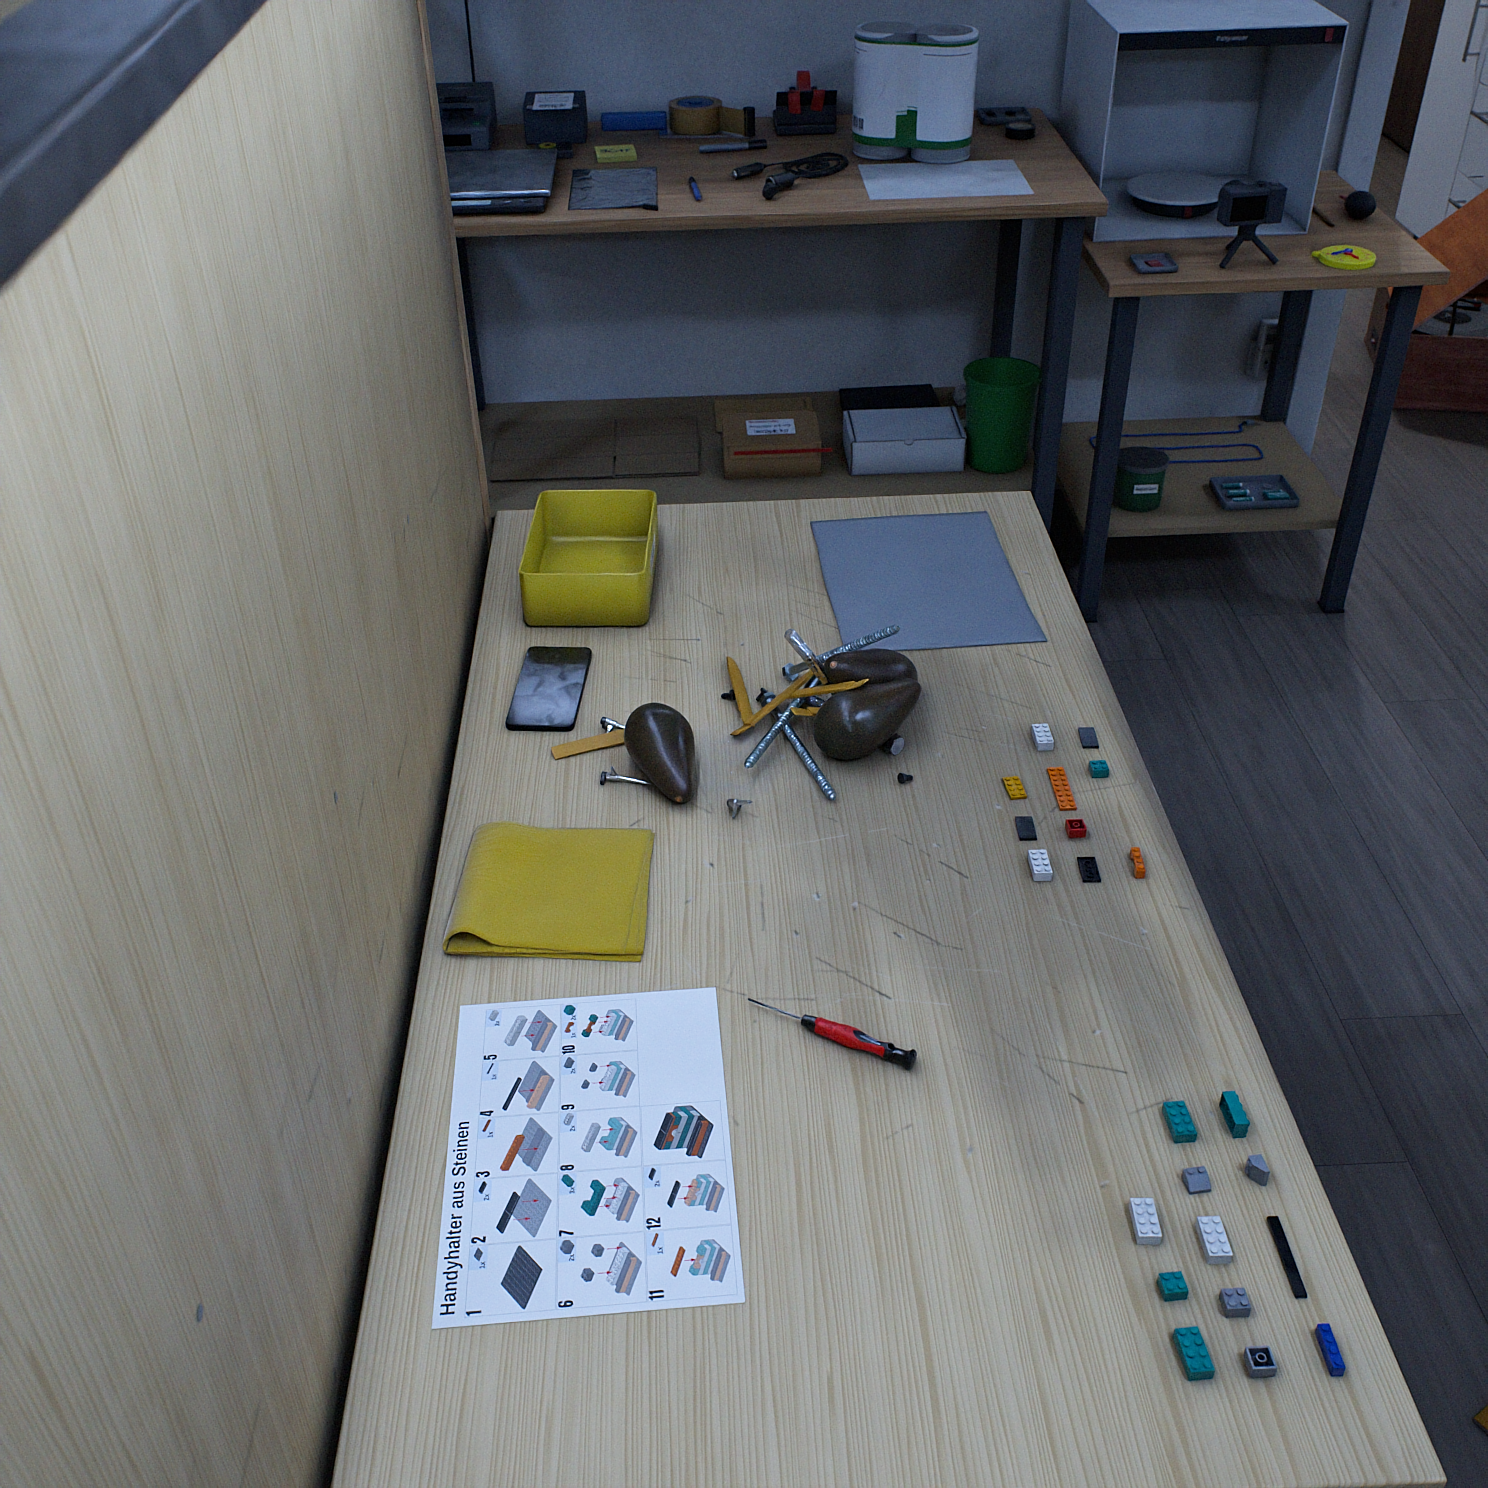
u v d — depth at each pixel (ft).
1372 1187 7.140
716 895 4.587
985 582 5.977
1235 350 12.054
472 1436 3.261
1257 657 10.633
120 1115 2.231
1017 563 6.105
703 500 10.492
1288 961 8.304
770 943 4.421
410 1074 4.055
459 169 9.578
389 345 4.508
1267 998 8.091
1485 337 13.322
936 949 4.391
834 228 11.352
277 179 3.329
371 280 4.288
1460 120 15.454
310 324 3.564
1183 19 9.550
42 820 2.008
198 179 2.781
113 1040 2.215
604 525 6.252
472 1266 3.587
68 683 2.109
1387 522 12.103
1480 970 8.230
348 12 4.146
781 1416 3.284
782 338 11.820
